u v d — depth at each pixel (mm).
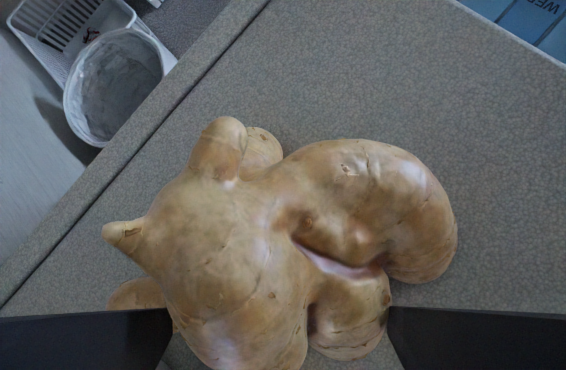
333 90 162
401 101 153
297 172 98
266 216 90
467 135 143
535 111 138
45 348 60
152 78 1113
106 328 76
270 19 178
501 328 61
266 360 85
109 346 77
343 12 167
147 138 190
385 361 139
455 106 146
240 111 174
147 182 183
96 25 1439
